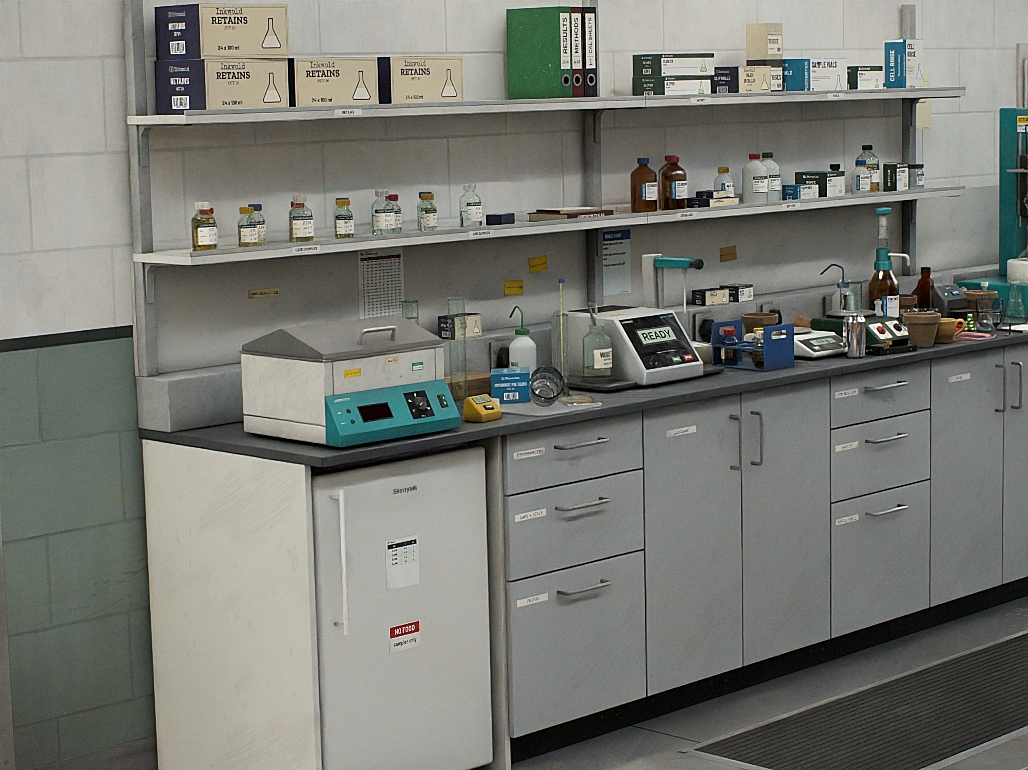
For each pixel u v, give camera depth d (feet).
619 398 19.081
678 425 19.447
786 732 19.402
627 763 18.663
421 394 17.342
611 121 21.712
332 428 16.713
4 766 17.375
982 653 21.862
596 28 21.220
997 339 22.675
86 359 17.632
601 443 18.762
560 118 21.207
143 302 17.783
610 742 19.268
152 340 17.869
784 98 22.271
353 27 19.304
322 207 19.222
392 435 17.016
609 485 18.875
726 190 22.204
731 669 20.244
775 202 22.300
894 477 21.808
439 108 18.980
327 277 19.256
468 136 20.376
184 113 17.119
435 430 17.320
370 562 17.179
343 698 17.094
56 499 17.537
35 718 17.557
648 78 21.323
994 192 26.448
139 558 18.150
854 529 21.408
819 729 19.452
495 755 18.427
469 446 17.956
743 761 18.596
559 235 21.249
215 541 17.453
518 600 18.204
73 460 17.621
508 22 20.412
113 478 17.906
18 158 17.043
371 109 18.443
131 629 18.149
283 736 17.124
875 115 24.741
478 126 20.455
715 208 21.651
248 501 17.098
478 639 18.078
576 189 21.440
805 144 23.894
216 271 18.406
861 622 21.613
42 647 17.552
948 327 22.330
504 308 20.807
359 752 17.255
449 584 17.797
